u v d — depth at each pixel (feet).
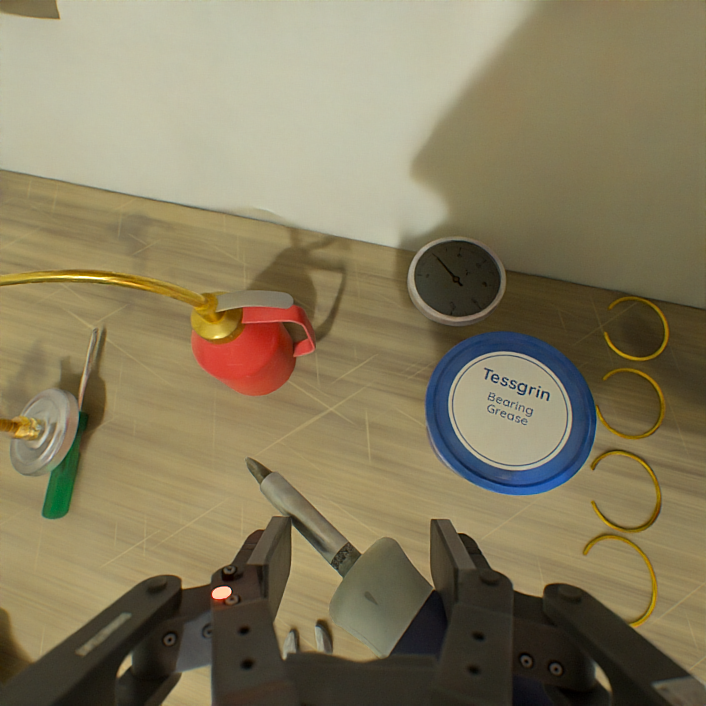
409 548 1.104
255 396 1.278
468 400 0.922
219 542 1.148
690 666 0.973
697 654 0.980
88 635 0.276
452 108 0.872
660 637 0.996
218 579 0.344
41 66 1.093
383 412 1.229
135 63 0.996
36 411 1.247
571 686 0.306
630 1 0.623
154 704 0.303
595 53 0.701
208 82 0.988
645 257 1.131
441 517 1.123
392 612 0.399
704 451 1.122
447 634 0.256
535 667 0.315
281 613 1.079
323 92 0.924
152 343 1.367
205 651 0.327
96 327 1.363
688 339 1.225
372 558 0.424
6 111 1.324
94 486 1.228
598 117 0.803
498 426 0.899
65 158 1.490
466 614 0.275
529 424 0.895
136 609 0.303
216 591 0.325
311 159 1.137
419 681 0.243
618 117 0.792
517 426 0.895
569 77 0.749
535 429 0.890
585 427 0.884
